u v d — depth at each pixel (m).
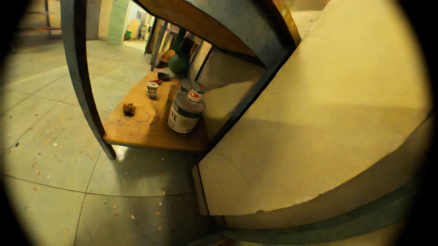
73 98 0.325
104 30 1.090
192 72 1.644
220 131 0.449
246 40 0.198
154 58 0.773
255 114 0.276
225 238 0.249
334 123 0.104
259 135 0.251
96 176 0.243
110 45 1.254
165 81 0.840
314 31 0.123
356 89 0.070
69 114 0.268
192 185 0.508
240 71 0.486
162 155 0.547
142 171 0.409
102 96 0.517
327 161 0.104
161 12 0.238
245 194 0.238
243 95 0.439
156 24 1.577
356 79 0.068
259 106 0.267
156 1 0.145
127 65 1.052
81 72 0.099
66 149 0.191
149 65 1.452
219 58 0.757
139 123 0.389
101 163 0.293
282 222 0.170
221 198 0.315
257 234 0.173
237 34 0.183
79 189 0.160
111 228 0.155
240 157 0.292
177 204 0.385
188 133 0.503
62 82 0.285
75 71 0.086
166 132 0.448
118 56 1.097
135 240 0.174
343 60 0.083
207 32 0.314
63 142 0.190
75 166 0.193
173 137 0.451
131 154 0.431
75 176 0.173
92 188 0.202
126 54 1.316
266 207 0.174
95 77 0.563
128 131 0.328
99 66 0.682
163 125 0.468
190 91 0.400
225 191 0.309
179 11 0.188
